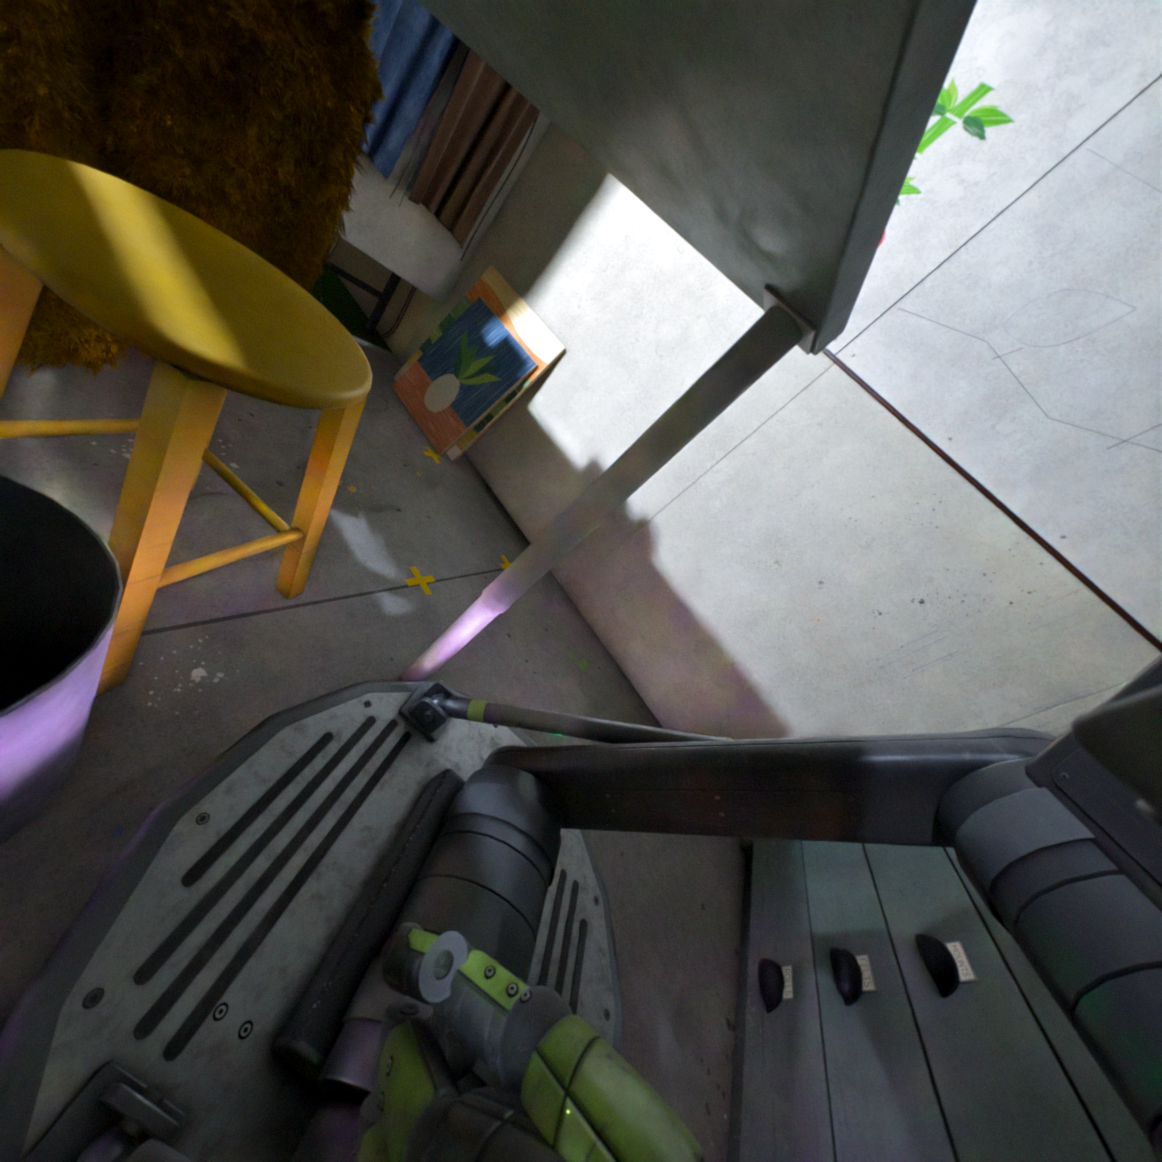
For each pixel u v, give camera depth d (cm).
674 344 121.7
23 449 59.2
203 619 61.3
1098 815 21.6
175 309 32.2
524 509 156.0
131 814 44.2
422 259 146.7
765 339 40.9
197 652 58.0
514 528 155.0
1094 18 76.5
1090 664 85.5
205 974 25.9
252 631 65.0
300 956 29.3
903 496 98.2
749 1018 74.7
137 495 36.4
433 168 121.2
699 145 31.1
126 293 29.5
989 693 93.9
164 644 55.9
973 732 29.7
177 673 54.9
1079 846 21.8
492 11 44.0
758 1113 61.8
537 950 40.6
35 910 36.7
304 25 57.7
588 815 40.8
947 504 94.3
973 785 27.2
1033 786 24.8
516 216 144.8
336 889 33.0
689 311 118.6
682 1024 72.8
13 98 45.6
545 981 39.2
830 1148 53.8
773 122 23.2
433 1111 9.2
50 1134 19.5
